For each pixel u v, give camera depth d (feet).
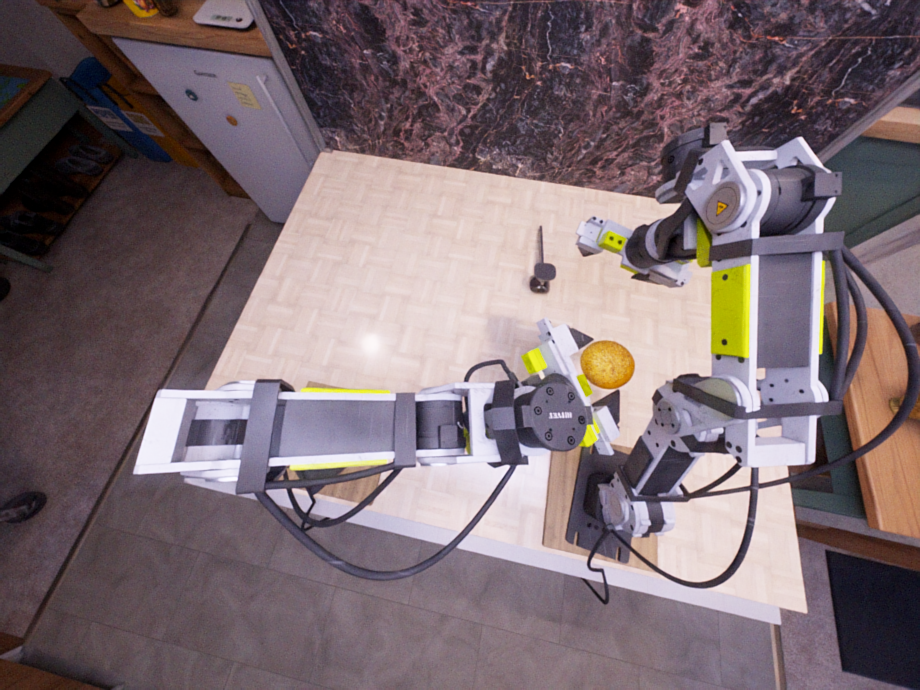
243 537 4.027
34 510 4.075
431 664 3.591
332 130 2.995
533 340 2.500
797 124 2.182
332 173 3.106
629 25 1.878
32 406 4.603
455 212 2.937
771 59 1.893
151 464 0.730
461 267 2.733
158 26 2.802
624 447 2.173
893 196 3.026
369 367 2.427
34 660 3.612
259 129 3.709
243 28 2.756
